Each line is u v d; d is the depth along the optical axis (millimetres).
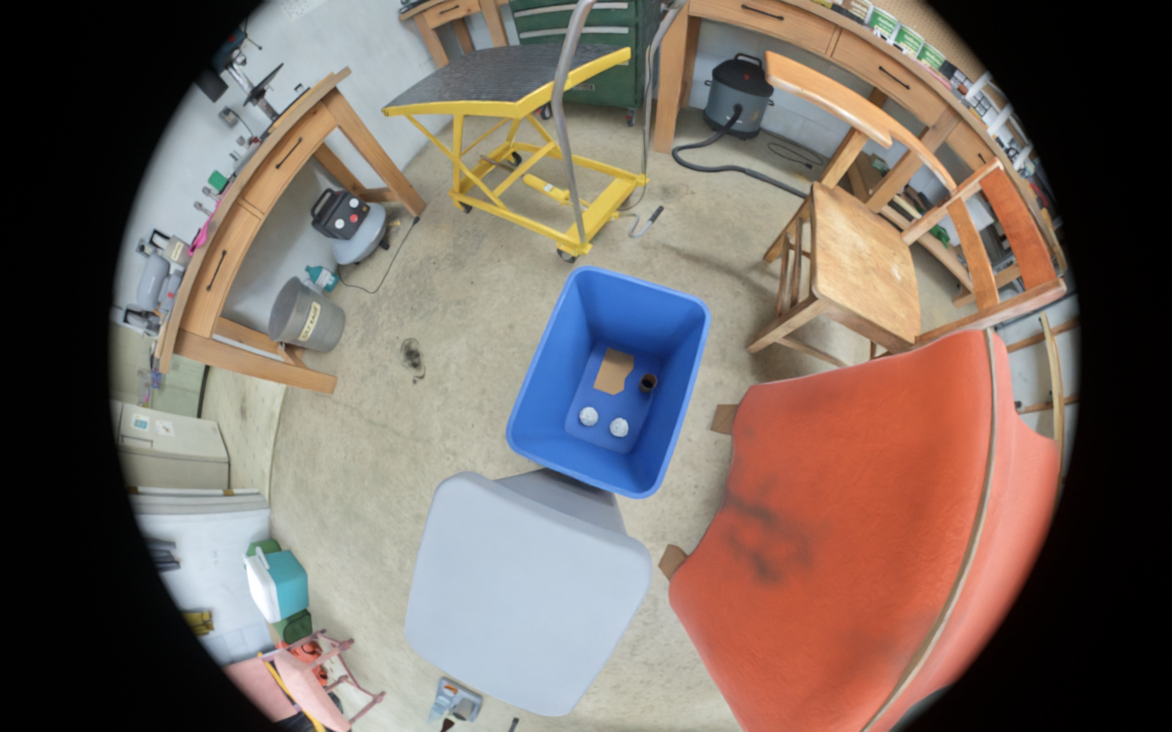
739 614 349
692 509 751
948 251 668
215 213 218
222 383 1146
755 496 525
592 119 1252
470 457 845
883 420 271
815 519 341
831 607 209
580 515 365
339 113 487
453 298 1002
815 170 1069
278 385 1015
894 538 180
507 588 250
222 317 502
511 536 268
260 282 702
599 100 1072
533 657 219
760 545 434
